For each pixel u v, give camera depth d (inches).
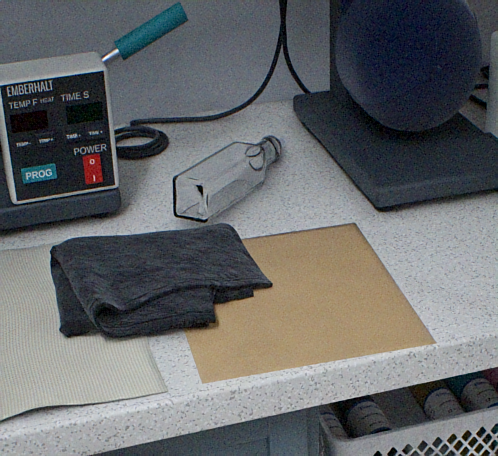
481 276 47.43
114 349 43.34
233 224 51.88
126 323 43.76
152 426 40.83
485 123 61.26
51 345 43.63
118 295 44.58
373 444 50.68
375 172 52.84
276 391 41.79
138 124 62.24
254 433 43.94
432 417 60.47
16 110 48.40
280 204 53.48
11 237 51.44
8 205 50.76
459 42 51.90
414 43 51.22
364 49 52.00
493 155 54.22
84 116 49.48
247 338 43.85
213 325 44.69
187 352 43.15
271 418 43.83
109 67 60.97
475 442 57.29
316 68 64.79
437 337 43.61
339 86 60.13
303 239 50.47
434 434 51.56
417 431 50.88
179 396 40.79
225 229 49.11
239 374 41.84
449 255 48.99
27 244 50.82
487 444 53.07
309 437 45.96
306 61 64.38
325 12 63.23
